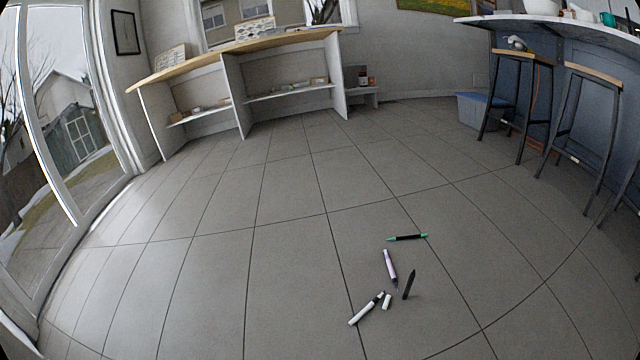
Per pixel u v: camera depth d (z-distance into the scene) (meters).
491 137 1.240
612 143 0.334
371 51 2.143
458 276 0.495
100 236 0.847
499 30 1.109
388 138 1.407
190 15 1.567
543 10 0.449
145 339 0.385
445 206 0.755
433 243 0.620
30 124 0.380
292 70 2.150
